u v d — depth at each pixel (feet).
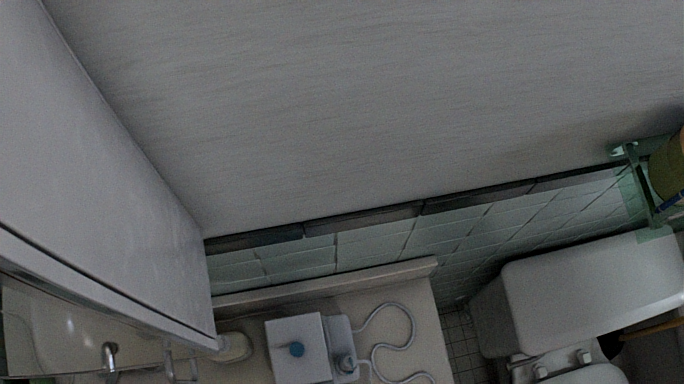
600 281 3.576
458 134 1.657
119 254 1.021
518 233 3.124
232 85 1.161
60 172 0.796
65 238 0.774
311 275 2.991
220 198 1.743
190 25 0.946
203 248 1.949
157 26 0.925
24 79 0.694
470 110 1.517
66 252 0.768
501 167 2.026
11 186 0.620
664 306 3.515
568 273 3.594
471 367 5.742
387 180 1.904
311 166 1.657
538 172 2.181
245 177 1.631
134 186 1.213
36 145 0.717
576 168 2.244
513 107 1.553
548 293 3.540
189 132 1.308
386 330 3.258
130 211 1.148
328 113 1.371
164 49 0.992
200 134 1.330
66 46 0.885
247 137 1.399
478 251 3.357
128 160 1.197
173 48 0.996
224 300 2.972
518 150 1.893
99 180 0.979
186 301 1.517
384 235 2.510
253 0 0.924
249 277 2.751
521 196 2.391
